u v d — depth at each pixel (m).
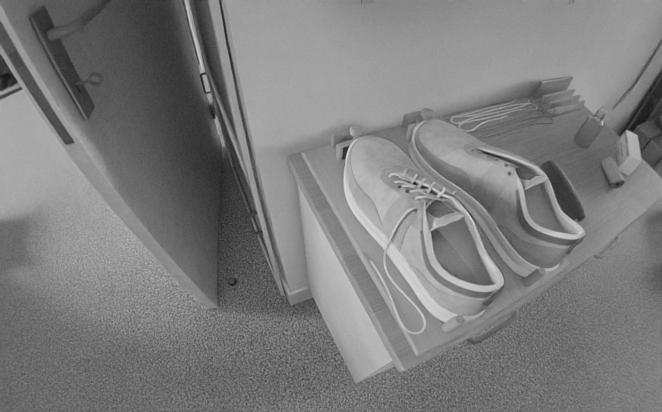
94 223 1.383
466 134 0.468
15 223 1.377
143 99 0.704
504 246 0.390
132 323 1.103
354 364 0.746
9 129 1.910
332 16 0.386
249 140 0.565
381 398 0.953
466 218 0.332
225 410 0.927
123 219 0.631
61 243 1.311
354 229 0.442
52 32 0.334
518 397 0.910
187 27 1.083
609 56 0.692
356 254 0.437
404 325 0.361
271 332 1.104
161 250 0.754
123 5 0.571
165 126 0.850
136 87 0.664
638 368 0.893
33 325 1.055
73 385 0.926
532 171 0.383
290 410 0.934
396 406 0.933
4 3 0.249
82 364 0.982
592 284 1.152
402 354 0.354
